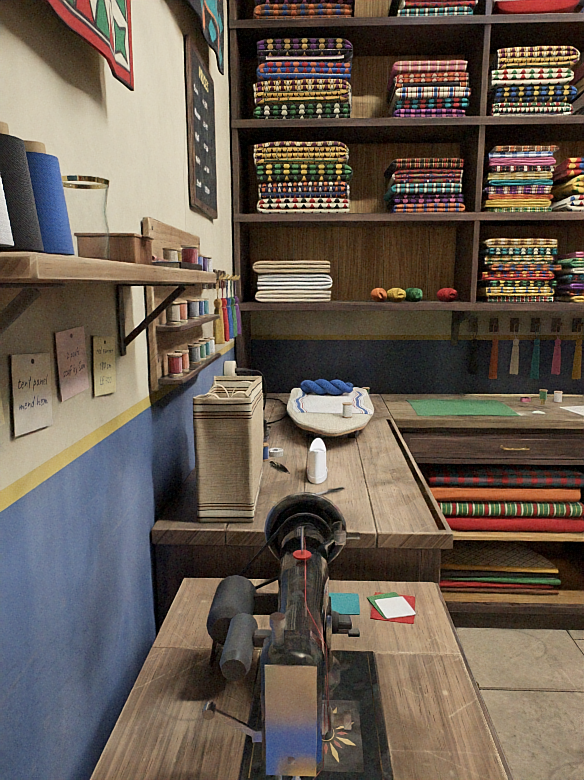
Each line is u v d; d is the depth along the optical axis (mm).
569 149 2364
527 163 2138
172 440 1343
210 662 843
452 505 2222
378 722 762
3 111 624
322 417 1810
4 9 625
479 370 2557
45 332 722
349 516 1220
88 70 850
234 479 1173
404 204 2174
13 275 383
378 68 2337
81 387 818
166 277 706
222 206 2001
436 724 764
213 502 1182
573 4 2016
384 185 2419
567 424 2088
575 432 2114
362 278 2492
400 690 828
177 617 1011
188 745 730
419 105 2113
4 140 468
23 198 482
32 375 679
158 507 1230
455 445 2135
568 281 2207
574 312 2495
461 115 2112
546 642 2211
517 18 2013
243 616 675
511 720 1815
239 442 1159
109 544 945
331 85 2091
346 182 2236
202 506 1181
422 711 787
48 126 727
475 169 2141
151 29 1160
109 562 945
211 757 711
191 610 1032
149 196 1154
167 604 1206
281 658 559
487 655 2133
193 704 801
